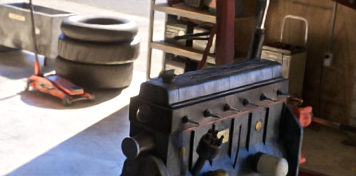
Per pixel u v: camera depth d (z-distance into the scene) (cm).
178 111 247.4
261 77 289.8
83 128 567.7
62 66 681.4
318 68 610.0
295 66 591.8
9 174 465.6
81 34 663.5
